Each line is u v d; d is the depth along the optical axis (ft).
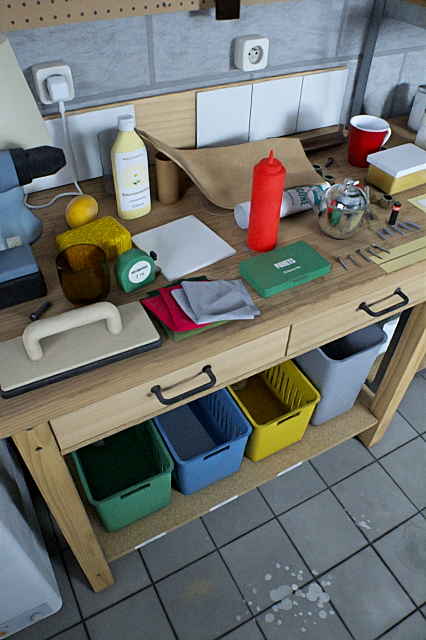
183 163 3.053
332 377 4.206
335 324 3.134
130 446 4.617
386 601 4.162
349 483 4.962
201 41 3.348
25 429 2.164
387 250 3.009
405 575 4.320
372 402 4.904
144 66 3.275
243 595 4.184
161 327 2.490
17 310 2.553
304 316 2.691
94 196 3.382
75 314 2.207
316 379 4.367
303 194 3.187
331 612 4.091
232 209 3.300
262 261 2.790
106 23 2.983
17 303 2.557
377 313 3.068
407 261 2.935
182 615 4.058
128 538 4.008
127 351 2.316
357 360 4.198
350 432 4.794
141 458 4.530
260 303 2.636
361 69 4.135
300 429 4.514
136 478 4.385
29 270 2.474
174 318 2.429
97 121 3.286
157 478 3.680
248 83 3.682
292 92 3.901
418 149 3.579
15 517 3.306
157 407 2.752
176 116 3.573
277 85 3.791
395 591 4.221
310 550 4.473
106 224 2.880
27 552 3.240
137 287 2.679
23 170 2.154
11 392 2.130
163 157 3.235
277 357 3.043
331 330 3.160
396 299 3.330
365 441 5.250
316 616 4.072
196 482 4.157
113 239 2.793
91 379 2.240
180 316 2.451
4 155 2.117
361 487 4.933
